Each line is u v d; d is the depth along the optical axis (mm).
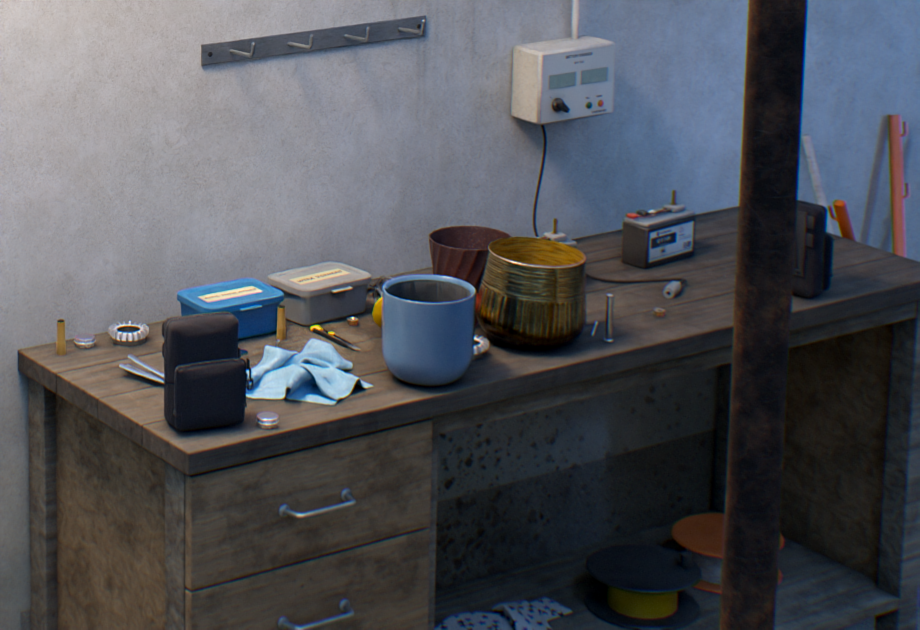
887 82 5355
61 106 4216
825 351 4947
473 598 4811
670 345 4299
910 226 5478
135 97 4296
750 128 2496
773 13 2458
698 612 4737
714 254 4812
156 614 3979
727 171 5131
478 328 4361
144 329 4283
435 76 4657
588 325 4377
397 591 4058
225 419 3855
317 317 4376
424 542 4072
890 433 4786
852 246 4866
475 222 4775
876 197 5399
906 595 4819
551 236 4573
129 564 4042
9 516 4301
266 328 4322
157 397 4011
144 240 4357
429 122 4668
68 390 4096
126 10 4255
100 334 4330
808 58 5206
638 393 5099
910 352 4719
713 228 4994
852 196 5356
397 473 4014
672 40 4980
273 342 4286
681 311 4456
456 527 4884
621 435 5093
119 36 4256
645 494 5162
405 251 4691
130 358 4124
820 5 5198
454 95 4691
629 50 4920
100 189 4288
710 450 5248
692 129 5054
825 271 4543
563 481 5024
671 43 4980
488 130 4753
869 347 4842
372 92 4581
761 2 2464
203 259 4435
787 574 4922
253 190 4470
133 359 4119
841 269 4712
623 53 4912
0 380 4243
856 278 4655
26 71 4166
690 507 5244
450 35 4660
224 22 4371
